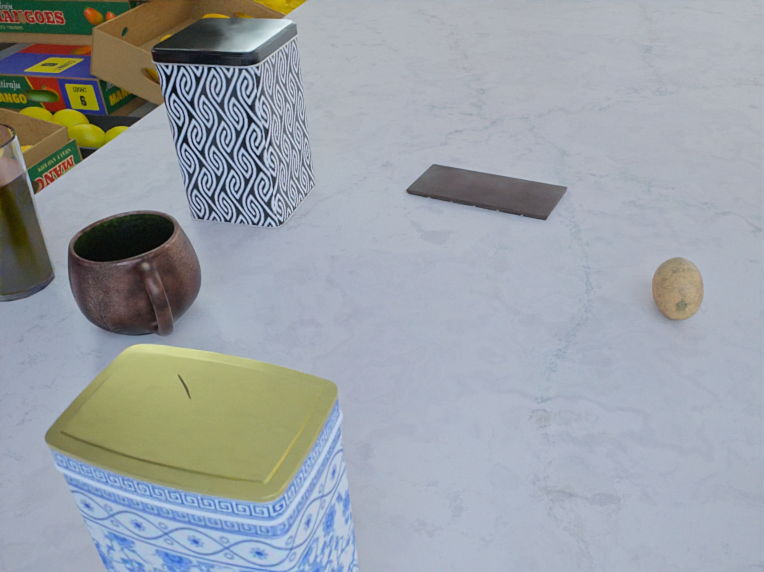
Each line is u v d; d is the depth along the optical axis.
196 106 0.734
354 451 0.527
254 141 0.737
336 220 0.799
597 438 0.523
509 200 0.797
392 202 0.824
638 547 0.450
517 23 1.350
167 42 0.727
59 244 0.793
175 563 0.284
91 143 1.422
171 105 0.742
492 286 0.682
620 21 1.322
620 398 0.554
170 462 0.258
